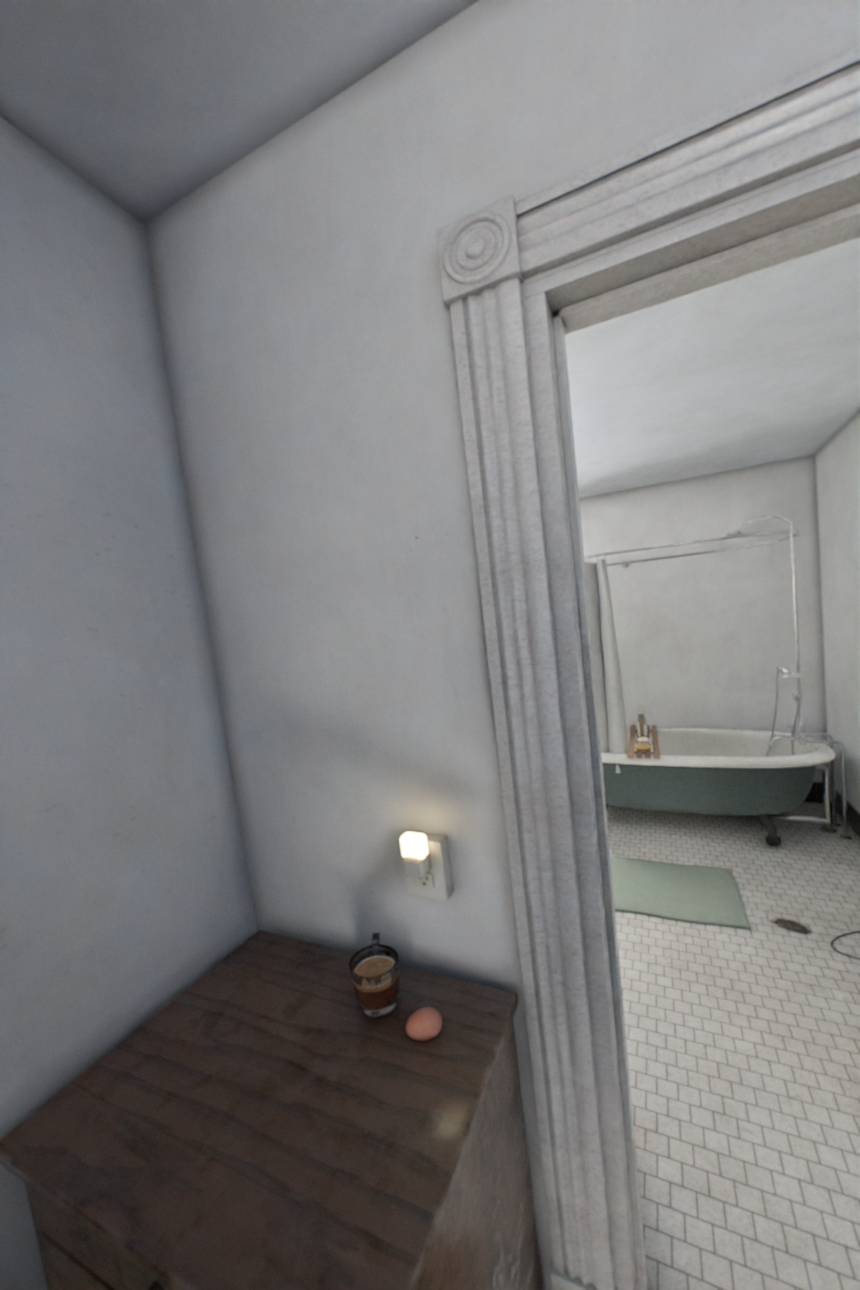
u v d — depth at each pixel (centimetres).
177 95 71.0
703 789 259.7
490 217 63.2
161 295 92.3
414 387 73.8
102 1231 50.7
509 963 80.3
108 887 78.1
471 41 64.2
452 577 75.4
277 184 78.9
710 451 256.7
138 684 84.8
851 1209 100.8
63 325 77.6
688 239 57.7
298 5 62.1
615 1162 77.2
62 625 74.6
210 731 97.7
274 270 81.3
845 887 211.3
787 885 216.5
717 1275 92.6
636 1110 124.5
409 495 76.6
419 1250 46.7
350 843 91.0
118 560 83.1
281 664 92.2
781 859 238.5
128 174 82.0
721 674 313.7
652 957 178.9
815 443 258.5
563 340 69.6
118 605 82.6
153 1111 63.2
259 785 98.9
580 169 60.9
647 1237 99.1
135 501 86.6
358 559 82.0
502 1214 68.7
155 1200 52.9
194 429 93.4
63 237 78.5
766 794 250.7
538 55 61.2
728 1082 129.8
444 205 68.4
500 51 62.9
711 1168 110.3
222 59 67.1
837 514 252.8
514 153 63.8
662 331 142.0
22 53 64.5
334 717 88.6
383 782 86.0
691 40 54.8
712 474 301.2
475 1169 61.3
